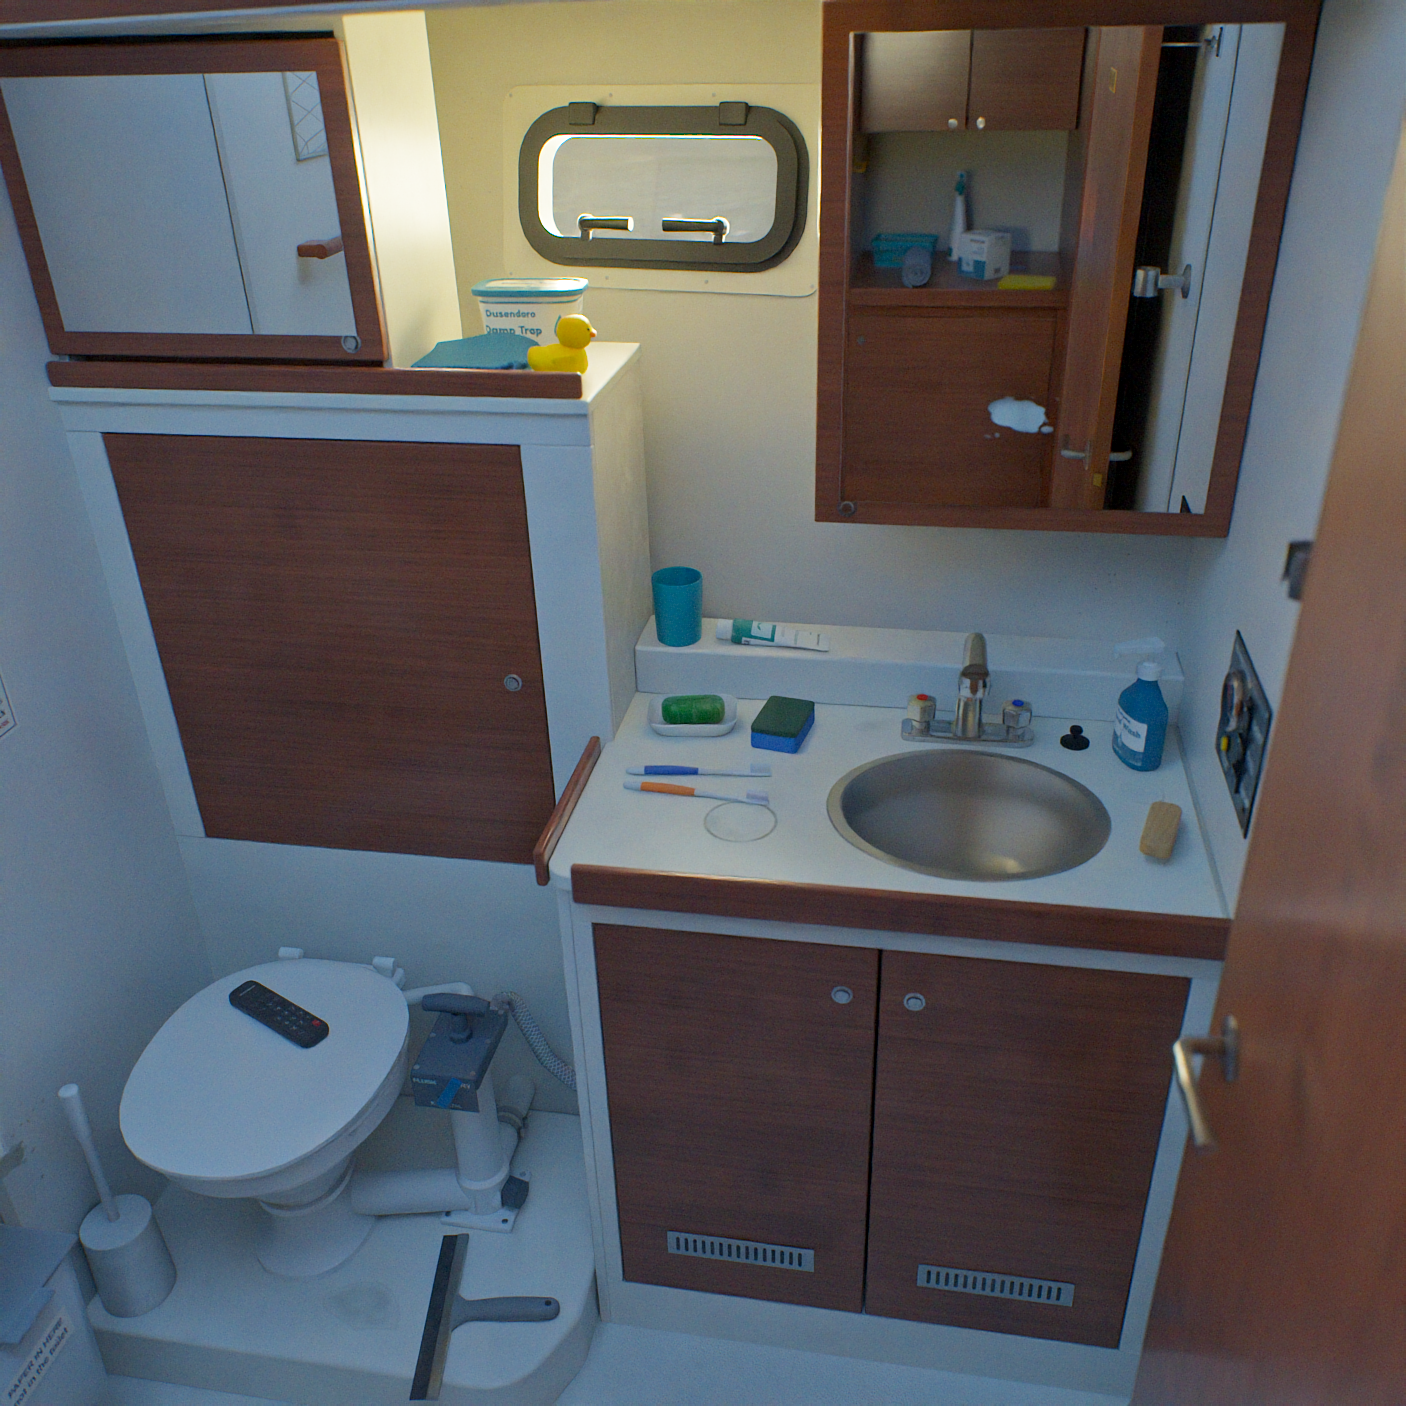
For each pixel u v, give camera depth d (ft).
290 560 5.597
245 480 5.446
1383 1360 2.147
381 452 5.275
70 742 5.645
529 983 6.552
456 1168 6.336
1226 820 4.711
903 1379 5.943
